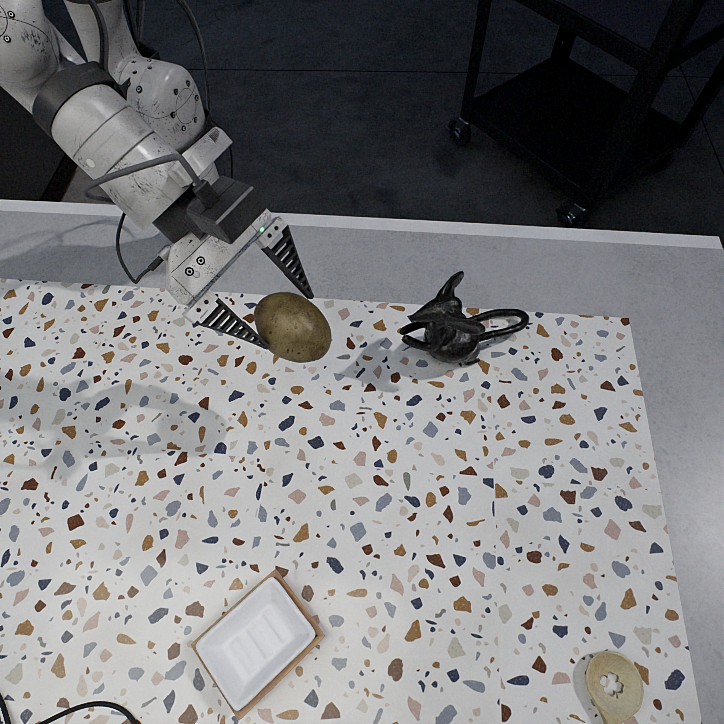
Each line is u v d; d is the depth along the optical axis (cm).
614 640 59.8
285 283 86.5
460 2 270.2
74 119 40.2
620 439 71.6
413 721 56.6
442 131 220.3
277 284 86.5
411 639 60.5
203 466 71.4
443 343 72.0
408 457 71.2
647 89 136.7
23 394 77.6
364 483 69.7
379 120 224.9
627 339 79.4
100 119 40.8
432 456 71.2
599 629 60.4
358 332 81.3
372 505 68.2
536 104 197.3
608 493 68.1
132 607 63.0
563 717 56.4
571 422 73.1
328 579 63.9
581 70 207.1
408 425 73.5
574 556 64.4
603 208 196.4
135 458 72.2
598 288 84.3
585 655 59.2
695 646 59.4
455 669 58.9
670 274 85.3
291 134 222.0
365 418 74.2
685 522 66.1
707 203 196.3
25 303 85.9
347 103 231.3
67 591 64.0
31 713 57.9
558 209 189.5
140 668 59.8
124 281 87.7
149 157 42.8
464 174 207.3
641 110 142.0
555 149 184.8
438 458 71.1
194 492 69.7
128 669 59.8
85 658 60.4
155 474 71.0
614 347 78.8
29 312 85.0
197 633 61.4
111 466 71.8
